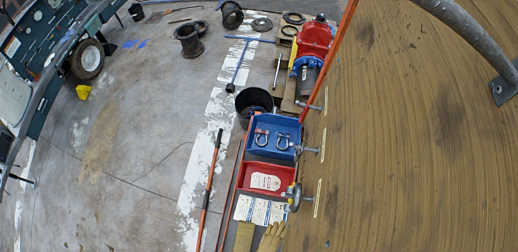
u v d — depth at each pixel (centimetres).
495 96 6.6
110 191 138.8
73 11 131.5
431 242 10.8
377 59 28.8
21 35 70.3
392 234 16.9
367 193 25.7
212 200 142.1
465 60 9.8
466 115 10.0
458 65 10.8
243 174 97.1
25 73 91.8
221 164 153.4
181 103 174.4
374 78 29.7
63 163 144.2
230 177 149.6
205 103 174.7
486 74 7.5
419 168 15.7
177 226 132.5
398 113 21.5
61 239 110.5
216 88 181.1
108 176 144.0
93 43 164.9
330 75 61.7
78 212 126.4
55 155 146.7
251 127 103.8
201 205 140.2
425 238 11.7
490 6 5.2
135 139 159.2
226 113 171.0
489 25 6.0
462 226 8.0
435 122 14.2
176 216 135.6
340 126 44.7
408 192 16.6
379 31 28.0
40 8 81.2
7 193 110.4
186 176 148.4
